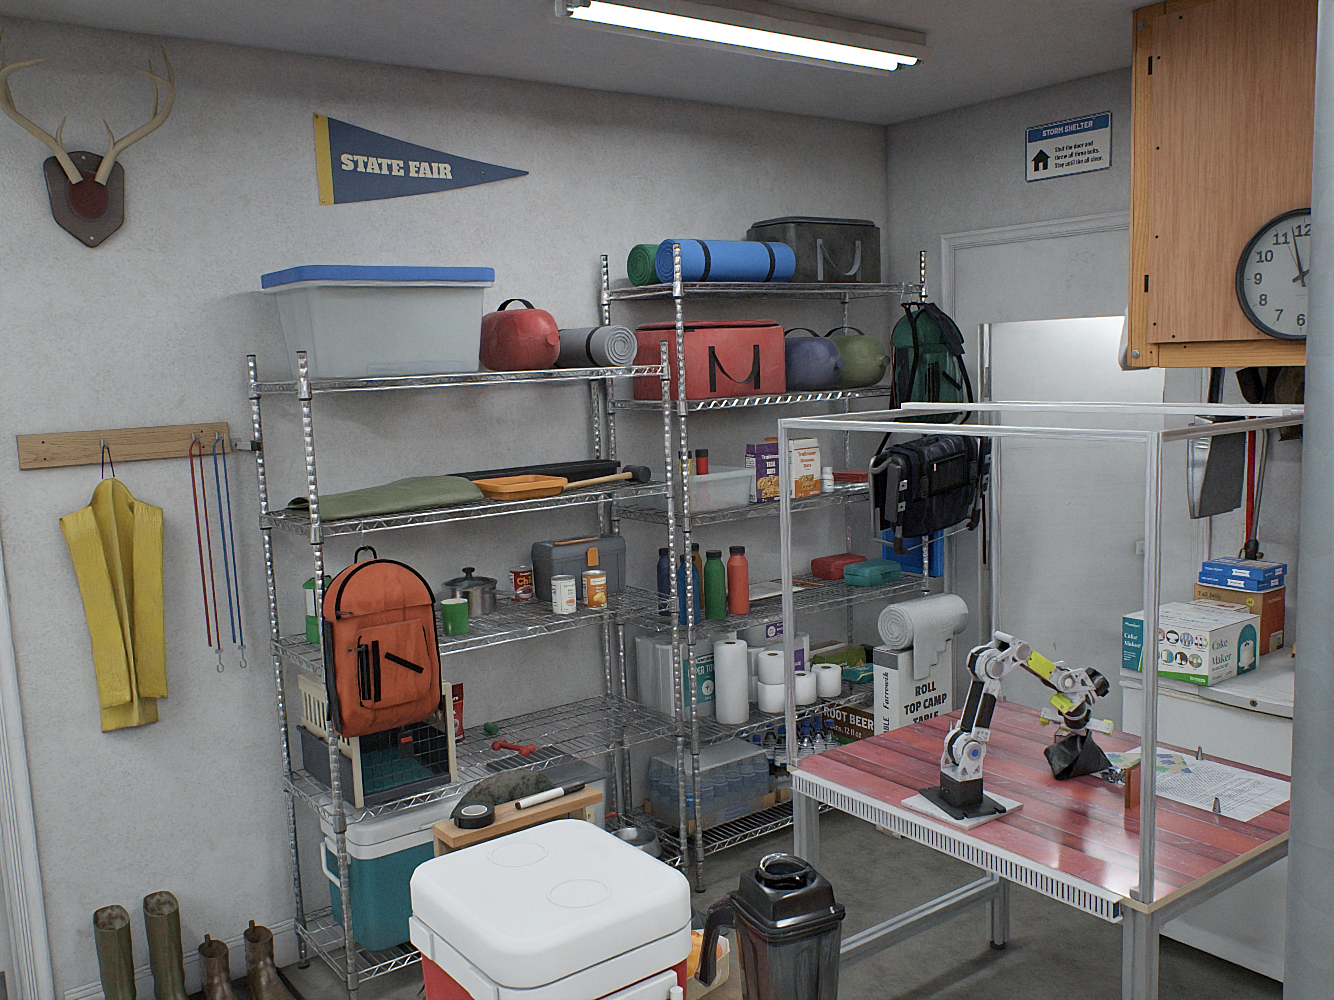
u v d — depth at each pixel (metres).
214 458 3.304
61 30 3.033
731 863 4.203
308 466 3.043
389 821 3.321
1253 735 3.168
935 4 3.168
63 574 3.146
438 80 3.669
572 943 1.341
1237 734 3.204
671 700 4.096
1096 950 3.508
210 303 3.314
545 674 4.099
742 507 4.026
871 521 4.280
